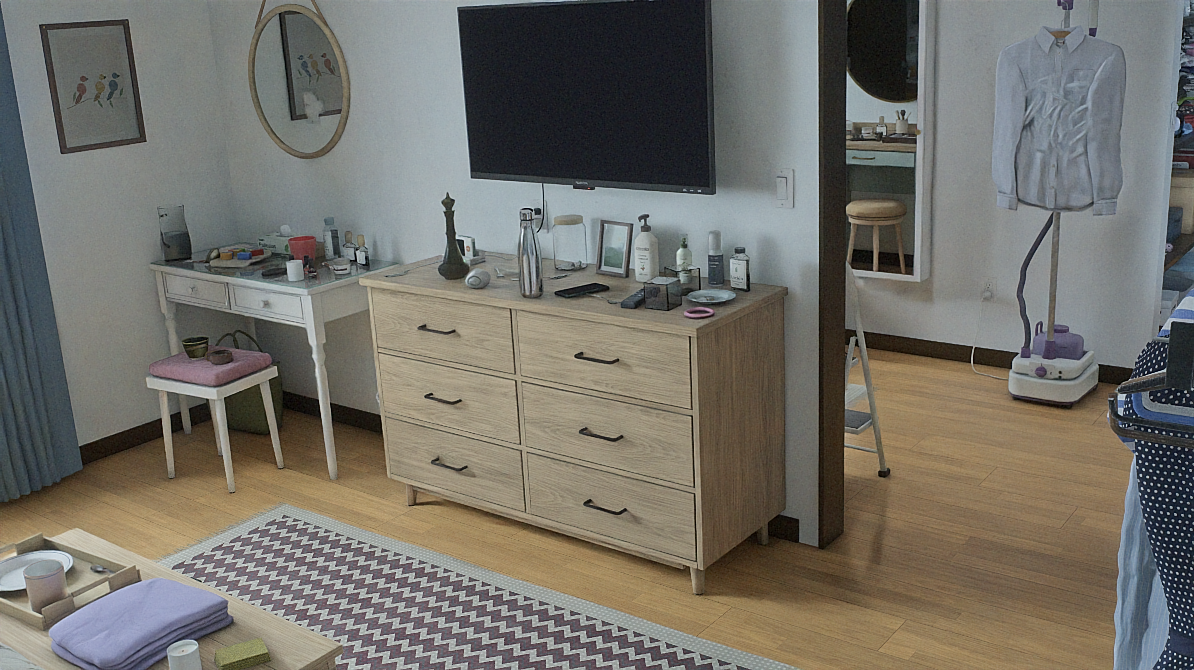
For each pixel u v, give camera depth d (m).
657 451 3.318
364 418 4.882
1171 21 4.481
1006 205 4.656
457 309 3.670
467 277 3.649
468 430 3.780
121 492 4.377
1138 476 1.268
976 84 5.002
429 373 3.826
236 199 5.066
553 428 3.545
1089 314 4.953
